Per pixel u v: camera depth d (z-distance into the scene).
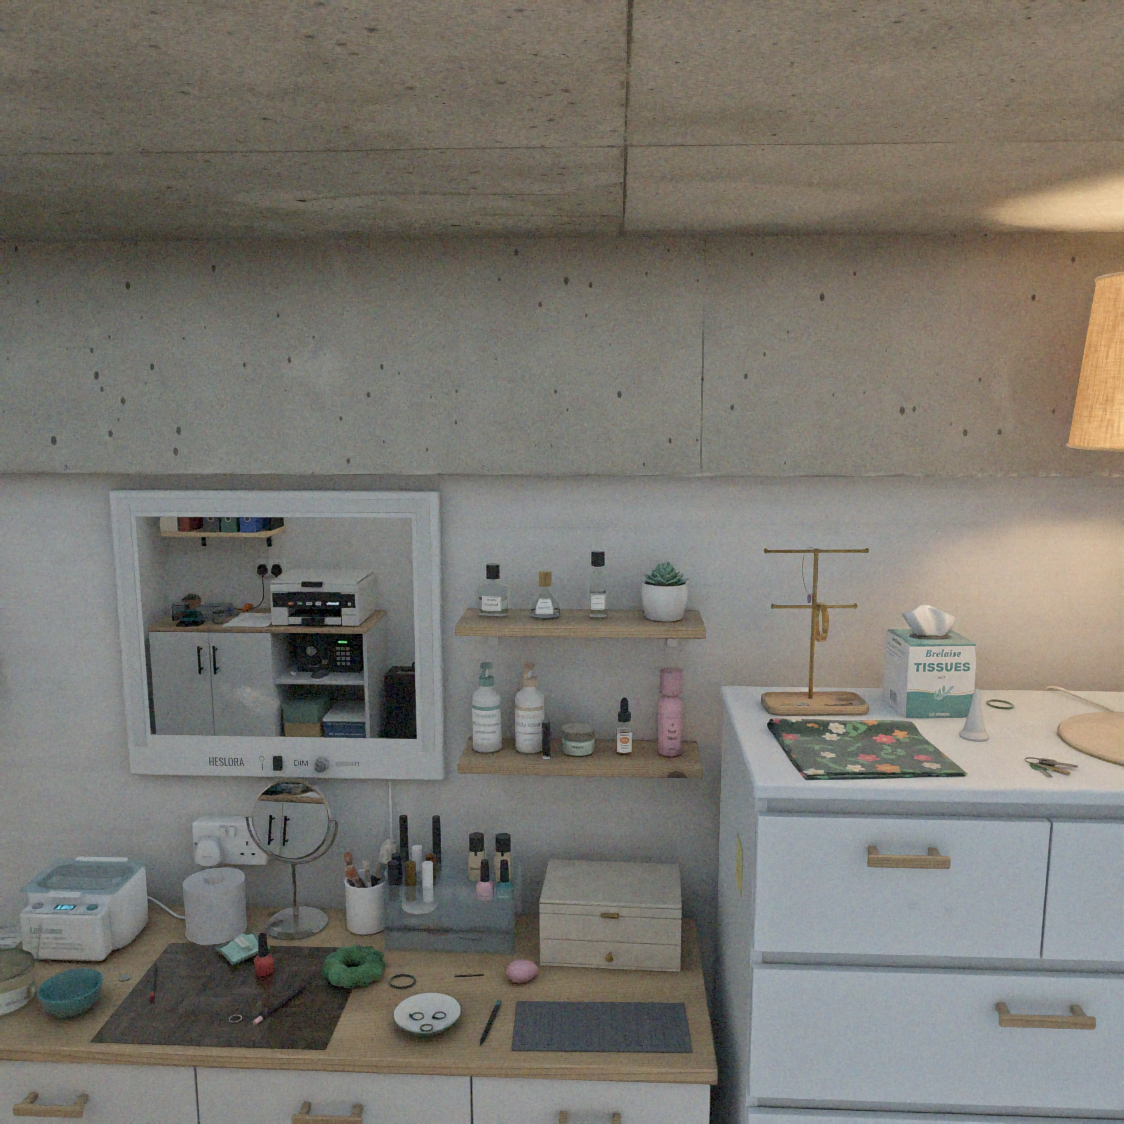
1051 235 1.734
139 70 0.848
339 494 1.909
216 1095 1.628
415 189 1.350
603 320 1.796
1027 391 1.778
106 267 1.827
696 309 1.785
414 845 1.951
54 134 1.059
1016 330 1.762
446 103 0.946
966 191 1.366
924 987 1.462
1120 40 0.777
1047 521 1.882
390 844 1.987
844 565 1.915
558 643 1.969
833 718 1.701
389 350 1.824
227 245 1.809
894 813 1.447
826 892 1.446
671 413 1.817
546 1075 1.579
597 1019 1.684
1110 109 0.968
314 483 1.942
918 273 1.756
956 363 1.777
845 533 1.905
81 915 1.837
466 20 0.734
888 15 0.724
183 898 2.099
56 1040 1.635
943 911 1.442
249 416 1.857
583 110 0.970
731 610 1.940
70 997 1.735
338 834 2.058
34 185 1.322
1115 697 1.816
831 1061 1.489
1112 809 1.429
